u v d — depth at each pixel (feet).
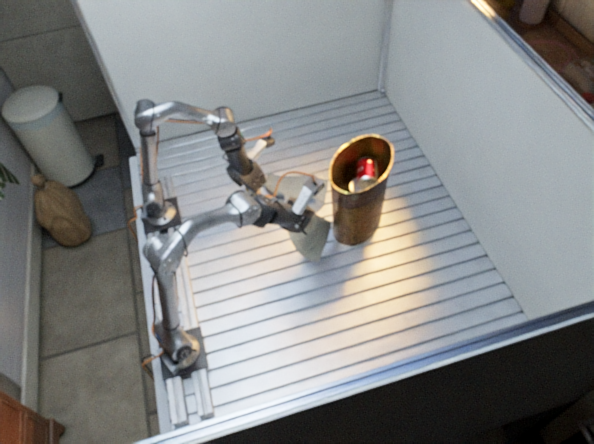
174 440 2.249
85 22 5.187
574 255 3.969
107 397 6.988
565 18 6.510
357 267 5.373
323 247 5.443
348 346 4.851
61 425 6.673
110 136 10.300
